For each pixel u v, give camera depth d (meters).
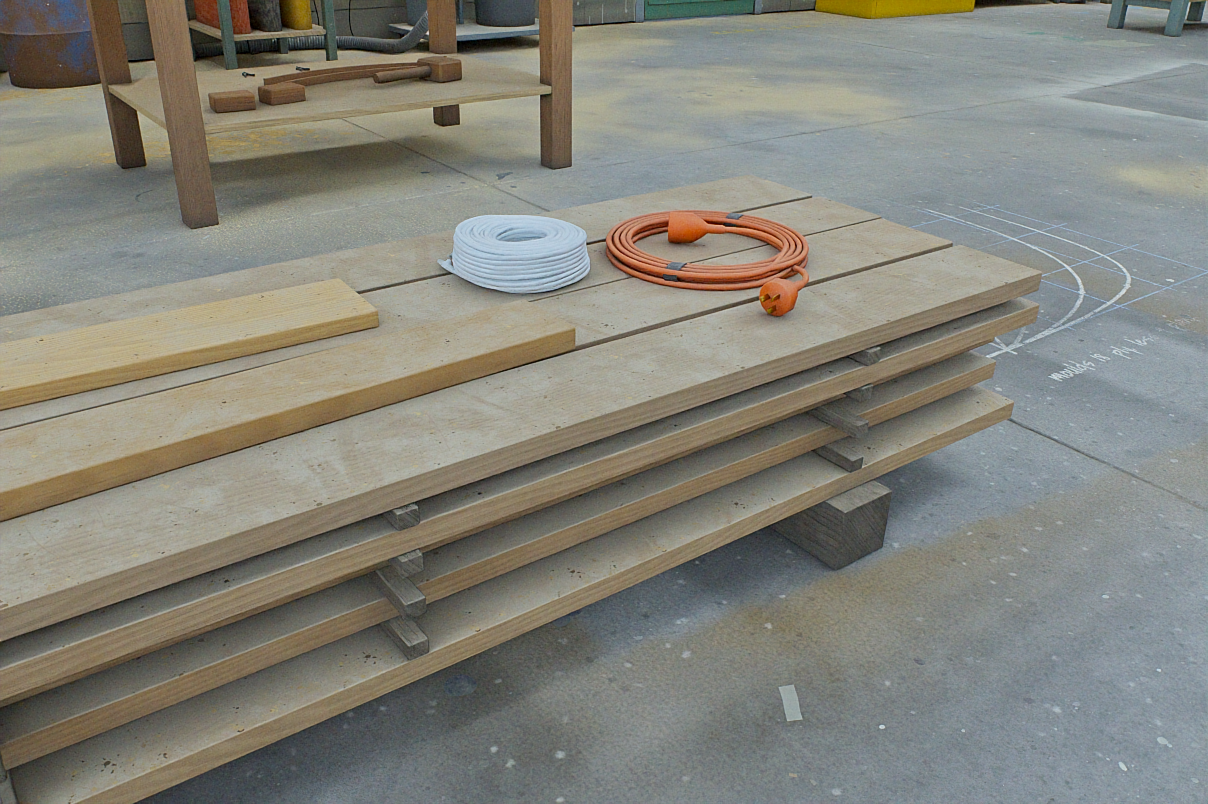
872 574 1.275
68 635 0.747
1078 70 4.919
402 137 3.345
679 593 1.235
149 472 0.850
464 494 0.931
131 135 2.919
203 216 2.454
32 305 2.009
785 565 1.289
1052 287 2.205
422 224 2.514
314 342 1.106
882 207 2.724
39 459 0.822
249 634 0.900
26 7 3.885
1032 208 2.750
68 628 0.754
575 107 3.830
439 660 0.968
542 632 1.166
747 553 1.310
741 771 0.988
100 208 2.595
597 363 1.071
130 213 2.560
